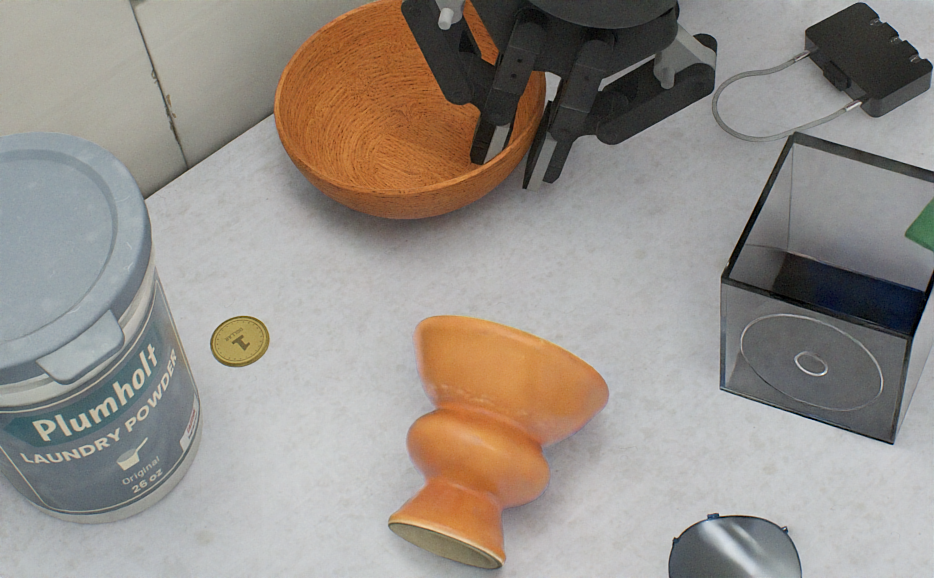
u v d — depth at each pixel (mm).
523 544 614
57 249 567
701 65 639
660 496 622
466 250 715
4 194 587
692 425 643
